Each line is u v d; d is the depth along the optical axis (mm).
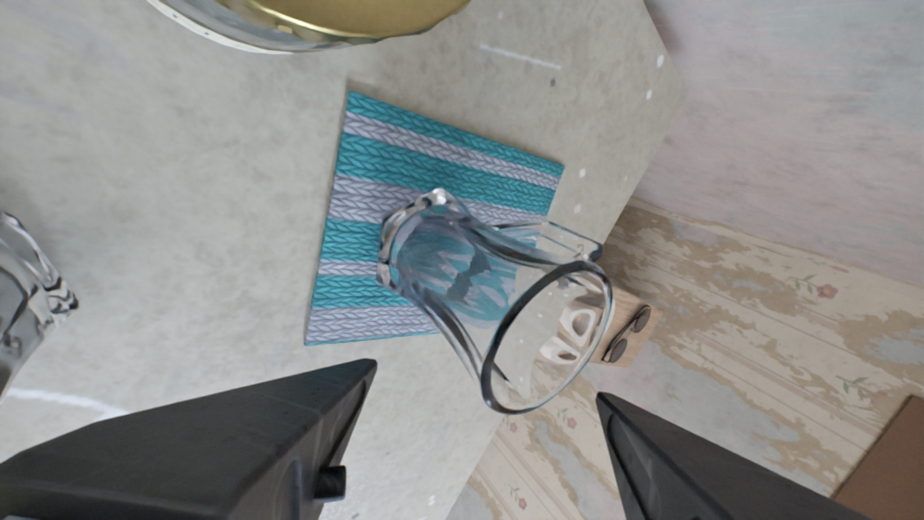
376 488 287
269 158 151
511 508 989
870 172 339
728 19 255
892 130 278
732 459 65
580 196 281
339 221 177
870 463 578
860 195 383
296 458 53
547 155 242
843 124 297
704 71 319
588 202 290
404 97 173
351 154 167
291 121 150
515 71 201
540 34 201
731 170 477
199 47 125
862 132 295
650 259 895
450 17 169
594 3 213
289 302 182
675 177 602
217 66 130
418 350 249
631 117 276
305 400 65
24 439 144
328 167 166
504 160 219
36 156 115
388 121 170
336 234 178
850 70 246
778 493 55
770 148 383
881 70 235
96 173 124
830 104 284
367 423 251
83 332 140
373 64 159
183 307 156
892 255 481
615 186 302
